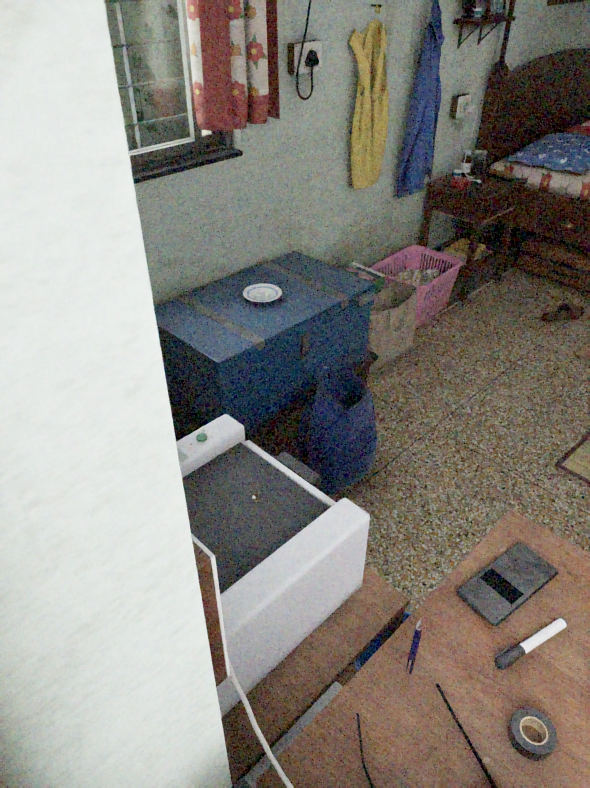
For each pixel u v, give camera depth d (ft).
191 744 1.388
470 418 7.990
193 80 6.068
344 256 9.428
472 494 6.877
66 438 0.742
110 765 1.166
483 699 2.556
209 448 3.430
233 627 2.513
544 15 10.518
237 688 2.123
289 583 2.693
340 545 2.900
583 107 12.735
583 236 10.064
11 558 0.763
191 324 6.343
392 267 10.326
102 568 0.896
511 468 7.220
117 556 0.909
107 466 0.812
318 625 3.157
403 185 9.492
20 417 0.682
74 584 0.868
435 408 8.166
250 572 2.735
